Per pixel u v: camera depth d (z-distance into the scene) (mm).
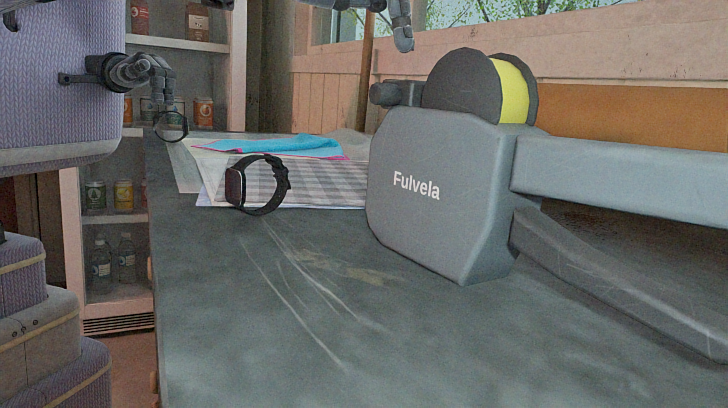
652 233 427
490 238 258
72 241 1674
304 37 1897
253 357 188
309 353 194
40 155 750
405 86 306
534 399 176
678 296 202
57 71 747
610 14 683
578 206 514
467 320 233
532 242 242
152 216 359
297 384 174
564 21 756
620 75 608
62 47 761
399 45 359
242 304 231
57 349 887
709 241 415
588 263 220
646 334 235
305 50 1910
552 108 571
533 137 239
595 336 228
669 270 331
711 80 521
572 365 201
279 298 241
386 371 186
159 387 182
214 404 160
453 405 169
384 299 249
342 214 407
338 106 1493
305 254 305
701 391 191
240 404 161
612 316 251
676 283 308
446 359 198
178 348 191
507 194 253
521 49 762
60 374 882
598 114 514
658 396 185
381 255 314
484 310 246
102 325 1815
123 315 1836
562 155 222
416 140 293
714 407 181
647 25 577
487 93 253
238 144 731
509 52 787
